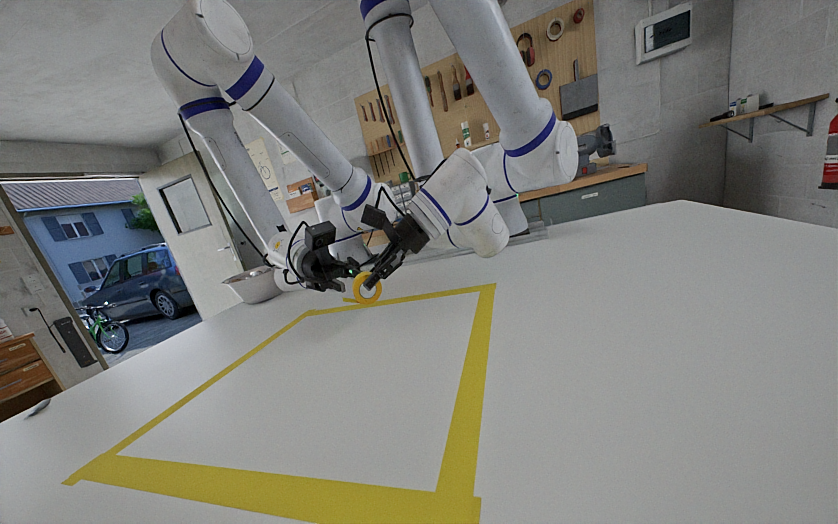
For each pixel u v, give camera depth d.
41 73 1.718
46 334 2.347
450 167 0.547
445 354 0.442
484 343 0.442
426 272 0.919
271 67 2.329
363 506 0.251
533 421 0.286
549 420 0.282
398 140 2.432
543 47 1.963
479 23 0.551
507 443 0.271
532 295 0.555
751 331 0.320
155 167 3.229
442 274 0.850
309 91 2.542
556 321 0.446
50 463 0.452
